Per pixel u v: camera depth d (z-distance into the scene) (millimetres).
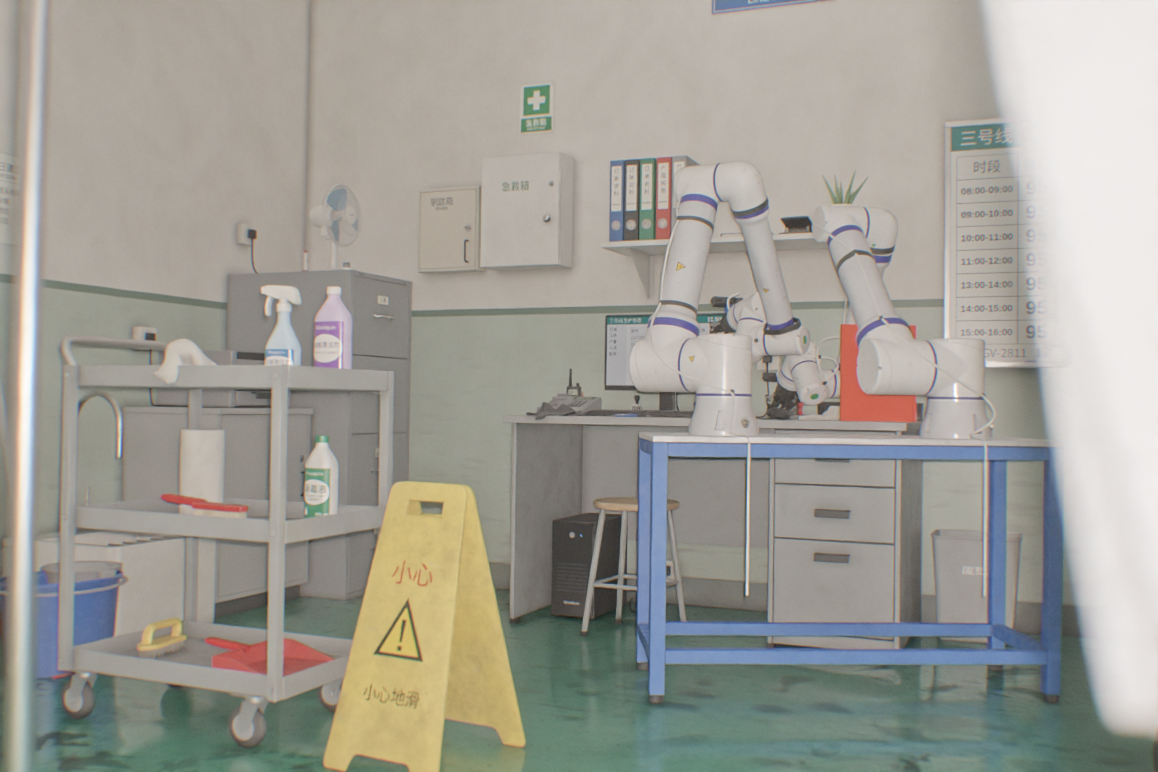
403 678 2404
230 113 4781
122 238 4229
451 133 4980
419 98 5048
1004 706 3009
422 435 4998
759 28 4451
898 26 4243
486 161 4737
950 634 3420
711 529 4423
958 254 4124
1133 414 341
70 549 2723
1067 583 3968
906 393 3208
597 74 4716
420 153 5039
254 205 4930
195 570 3125
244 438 4194
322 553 4549
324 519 2630
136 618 3636
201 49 4614
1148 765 2511
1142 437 340
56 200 3945
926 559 4156
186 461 2927
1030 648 3159
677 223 3449
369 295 4652
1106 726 2823
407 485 2549
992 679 3312
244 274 4736
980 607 3825
